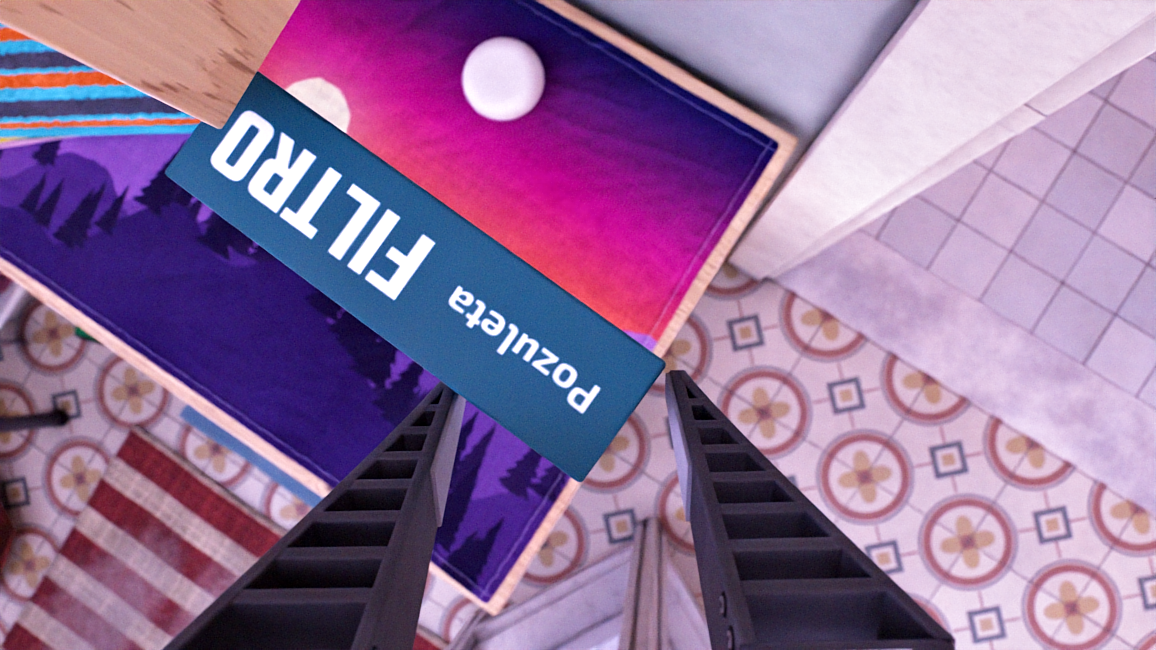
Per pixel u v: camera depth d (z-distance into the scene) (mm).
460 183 650
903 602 126
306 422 659
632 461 1427
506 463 641
